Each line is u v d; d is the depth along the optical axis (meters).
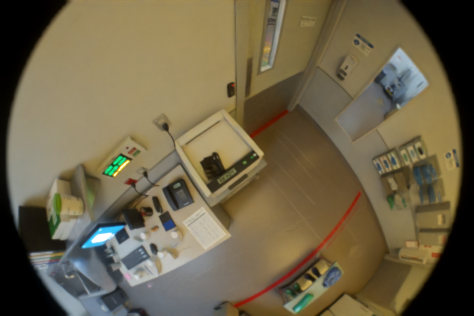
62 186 0.274
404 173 0.748
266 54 2.634
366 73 0.754
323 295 1.144
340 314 0.659
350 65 0.816
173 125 0.741
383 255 1.165
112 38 0.180
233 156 0.746
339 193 1.696
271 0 2.944
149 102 0.503
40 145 0.134
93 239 0.548
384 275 0.782
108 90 0.309
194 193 1.032
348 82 1.033
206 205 1.004
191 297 1.259
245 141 0.752
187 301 1.225
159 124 0.650
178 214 0.982
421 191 0.470
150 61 0.353
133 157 0.638
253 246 1.542
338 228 1.532
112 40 0.185
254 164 0.801
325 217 1.605
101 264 0.663
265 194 1.743
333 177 1.775
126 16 0.152
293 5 0.421
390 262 0.884
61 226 0.196
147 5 0.163
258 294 1.285
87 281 0.506
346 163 1.768
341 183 1.740
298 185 1.764
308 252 1.464
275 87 1.269
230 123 0.773
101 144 0.438
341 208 1.624
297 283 1.187
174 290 1.287
